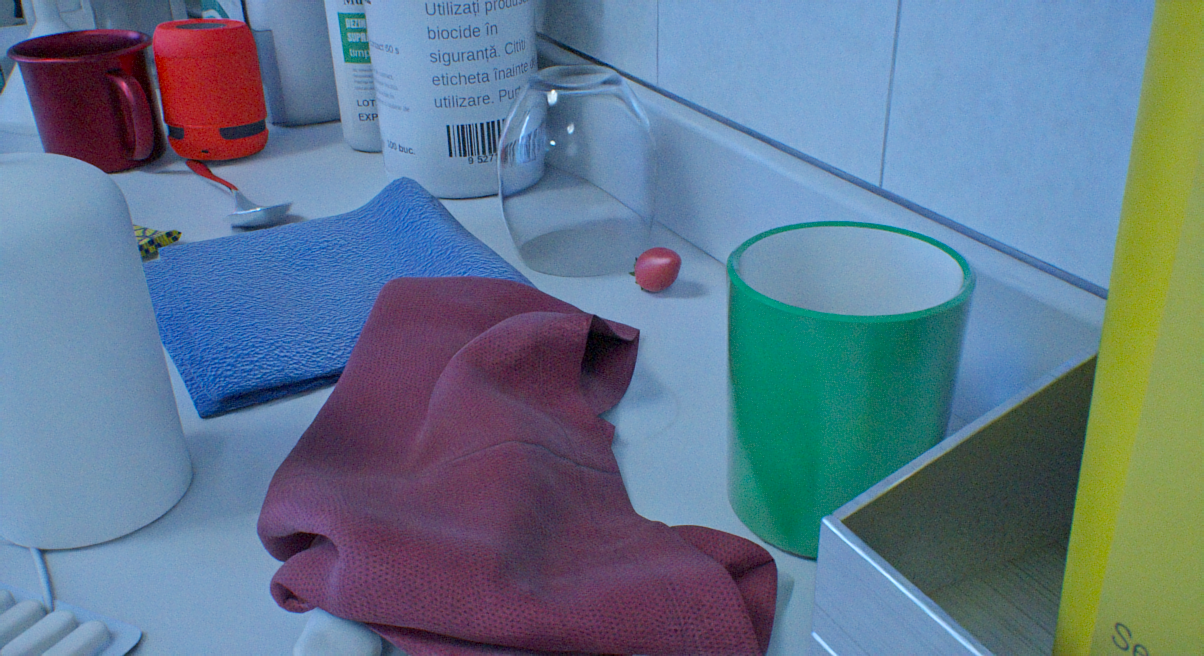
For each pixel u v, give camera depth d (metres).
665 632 0.327
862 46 0.479
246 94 0.755
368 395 0.464
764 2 0.535
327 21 0.762
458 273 0.552
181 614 0.364
